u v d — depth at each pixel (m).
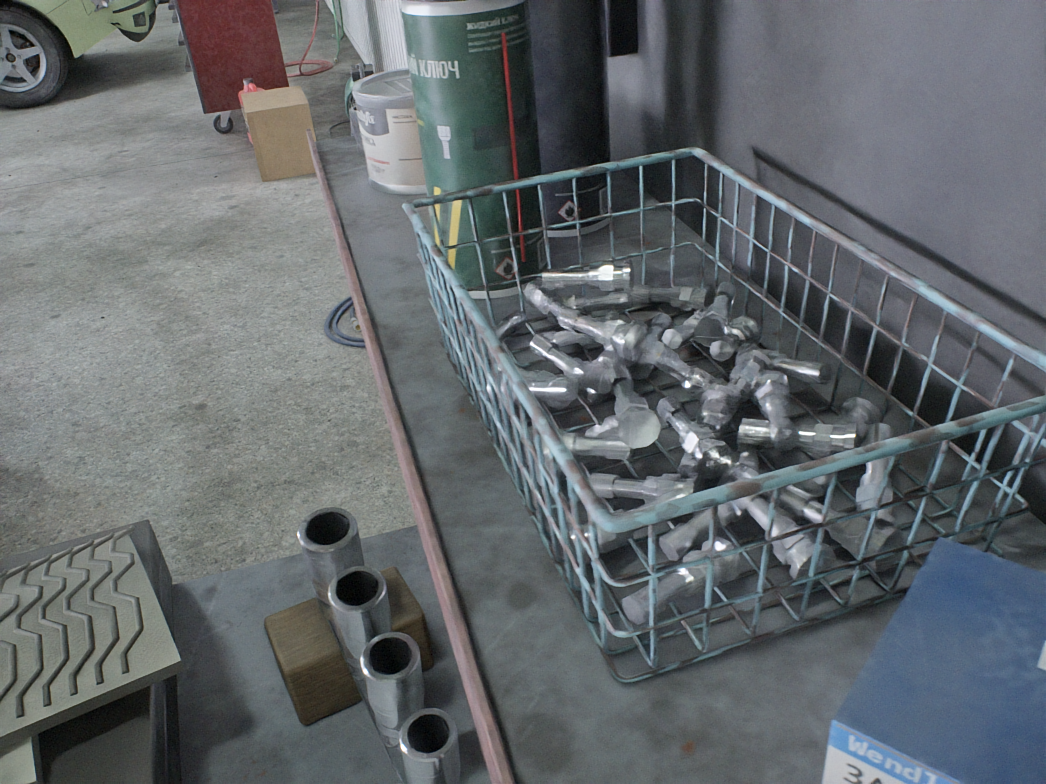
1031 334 0.324
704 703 0.282
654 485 0.346
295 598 0.733
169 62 6.462
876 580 0.320
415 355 0.478
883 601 0.311
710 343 0.432
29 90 5.579
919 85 0.352
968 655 0.209
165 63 6.444
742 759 0.265
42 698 0.532
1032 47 0.296
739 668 0.292
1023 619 0.217
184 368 2.721
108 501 2.199
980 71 0.320
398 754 0.547
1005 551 0.326
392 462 2.242
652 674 0.290
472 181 0.489
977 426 0.264
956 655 0.210
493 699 0.290
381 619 0.547
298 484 2.197
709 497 0.245
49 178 4.399
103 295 3.208
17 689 0.534
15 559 0.700
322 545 0.566
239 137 4.736
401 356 0.478
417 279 0.556
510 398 0.328
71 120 5.303
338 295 3.059
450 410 0.432
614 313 0.442
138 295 3.184
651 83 0.602
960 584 0.228
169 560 2.002
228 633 0.707
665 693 0.286
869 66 0.379
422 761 0.464
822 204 0.436
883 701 0.201
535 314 0.506
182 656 0.691
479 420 0.423
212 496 2.184
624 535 0.325
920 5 0.342
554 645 0.306
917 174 0.365
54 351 2.879
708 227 0.565
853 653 0.294
